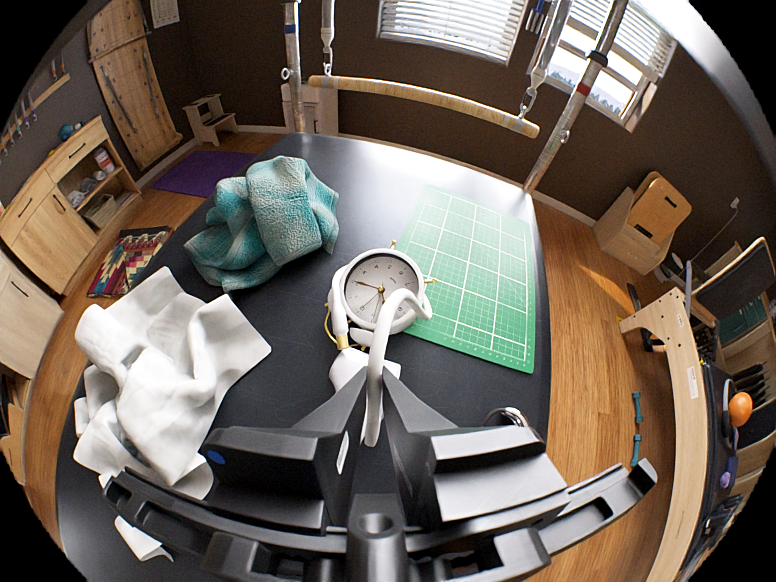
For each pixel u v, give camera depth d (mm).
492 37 880
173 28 759
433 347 259
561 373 913
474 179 459
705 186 740
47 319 537
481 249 344
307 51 1160
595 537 479
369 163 444
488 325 277
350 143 489
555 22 198
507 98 1137
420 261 318
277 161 289
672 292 729
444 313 280
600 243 1464
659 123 719
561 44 768
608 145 1057
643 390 872
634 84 698
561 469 682
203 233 281
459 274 313
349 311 230
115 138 911
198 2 683
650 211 1098
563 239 1432
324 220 300
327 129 1467
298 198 268
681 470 351
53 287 610
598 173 1248
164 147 1341
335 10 886
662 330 754
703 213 885
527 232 384
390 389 91
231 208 253
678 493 297
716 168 574
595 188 1348
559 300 1135
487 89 1136
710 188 712
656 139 811
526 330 279
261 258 291
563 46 779
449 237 349
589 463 685
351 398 83
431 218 367
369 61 1177
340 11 891
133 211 1188
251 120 1744
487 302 295
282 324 254
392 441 86
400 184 413
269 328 249
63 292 719
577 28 599
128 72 678
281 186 270
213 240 286
